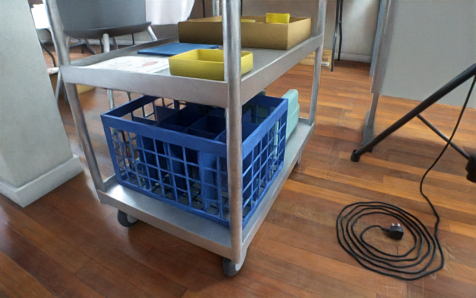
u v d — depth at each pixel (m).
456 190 0.921
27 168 0.898
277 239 0.774
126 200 0.711
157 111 0.850
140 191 0.732
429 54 1.108
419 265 0.661
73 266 0.688
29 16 0.810
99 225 0.828
